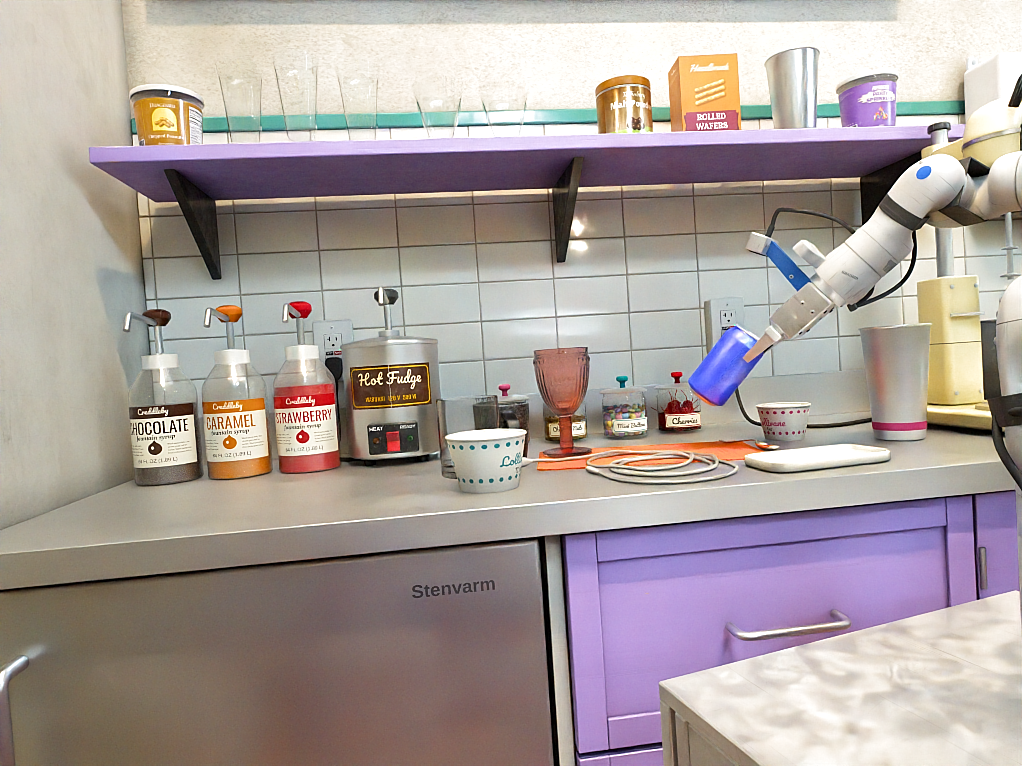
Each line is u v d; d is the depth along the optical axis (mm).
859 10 1433
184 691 705
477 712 743
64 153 1012
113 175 1069
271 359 1295
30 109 930
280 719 717
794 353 1425
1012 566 806
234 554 684
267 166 1076
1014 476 455
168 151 1017
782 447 1000
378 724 730
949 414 1039
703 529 757
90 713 694
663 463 922
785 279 1419
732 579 768
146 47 1262
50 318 943
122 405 1143
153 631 699
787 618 777
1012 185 771
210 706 708
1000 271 1479
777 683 567
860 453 880
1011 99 942
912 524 788
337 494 858
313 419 1060
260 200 1286
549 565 756
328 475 1023
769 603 774
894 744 472
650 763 756
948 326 1100
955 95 1465
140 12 1259
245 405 1051
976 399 1107
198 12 1272
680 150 1138
